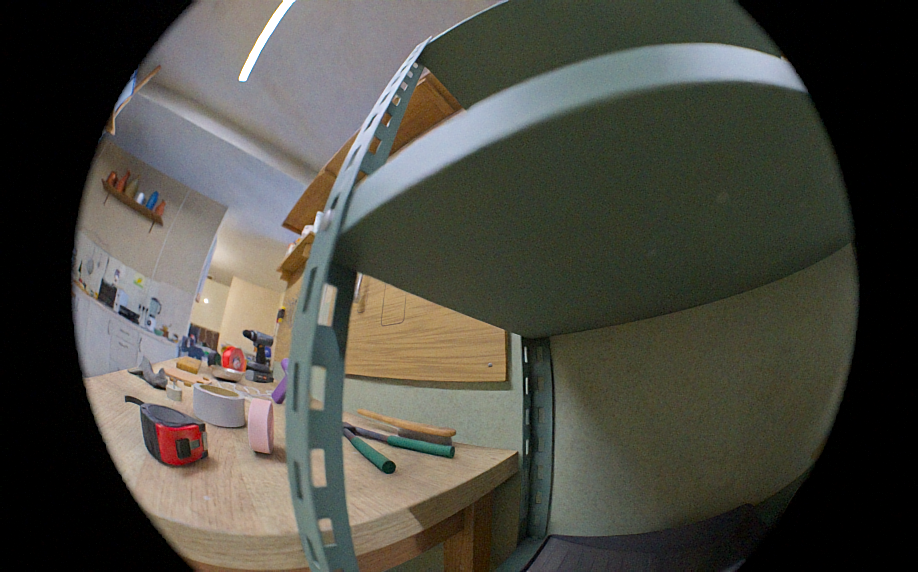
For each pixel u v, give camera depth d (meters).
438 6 0.754
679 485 0.168
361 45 0.948
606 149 0.063
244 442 0.178
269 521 0.068
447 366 0.462
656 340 0.278
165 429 0.054
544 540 0.187
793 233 0.060
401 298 0.608
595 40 0.221
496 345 0.417
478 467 0.263
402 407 0.511
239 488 0.085
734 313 0.204
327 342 0.127
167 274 1.326
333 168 1.080
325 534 0.086
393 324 0.595
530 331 0.330
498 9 0.200
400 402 0.519
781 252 0.088
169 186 1.255
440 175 0.080
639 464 0.225
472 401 0.420
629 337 0.305
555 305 0.218
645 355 0.281
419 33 0.933
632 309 0.240
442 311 0.514
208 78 0.594
